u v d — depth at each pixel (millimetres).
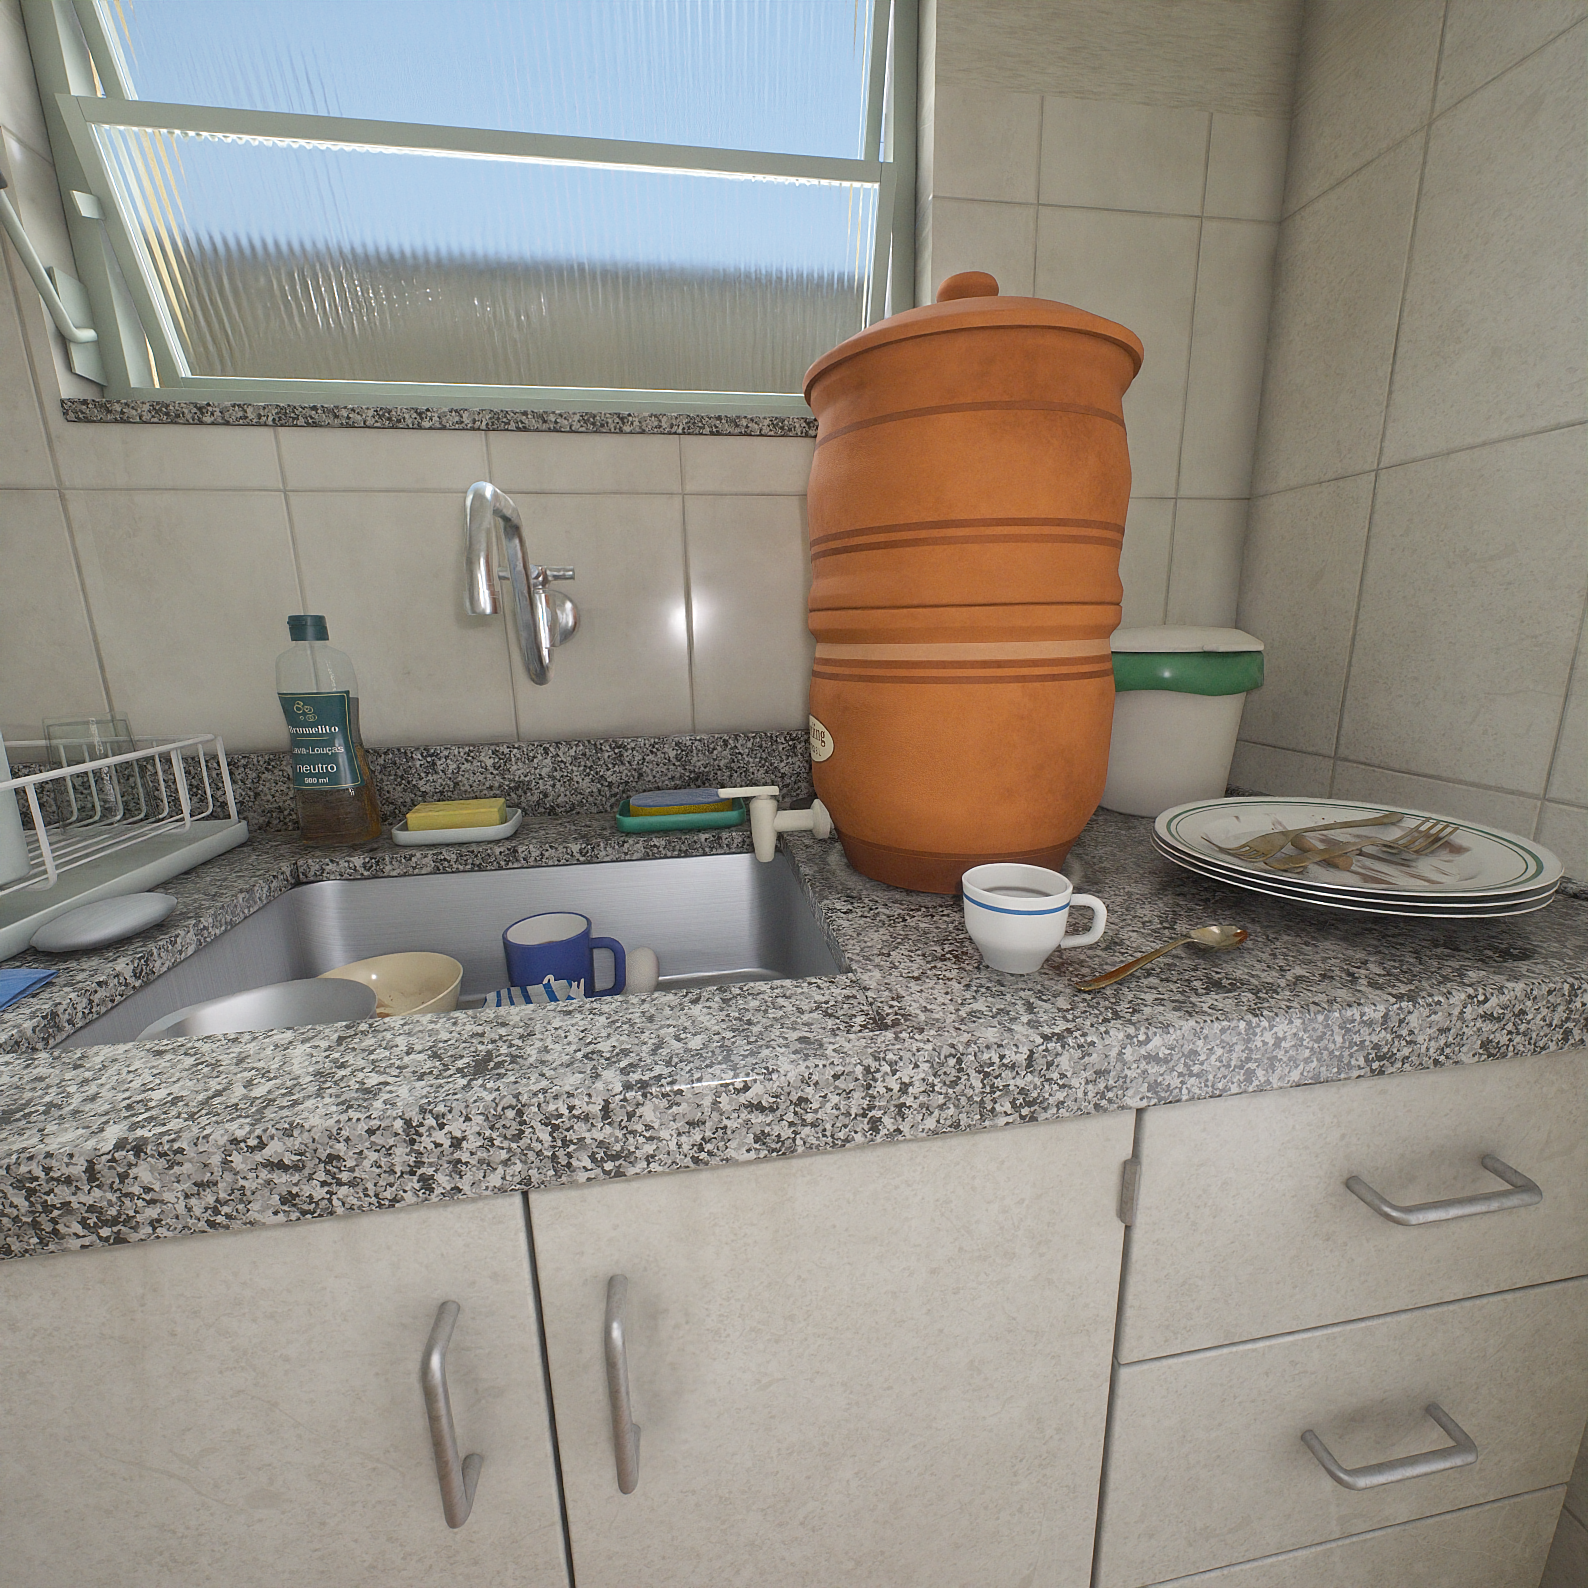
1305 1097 423
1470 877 493
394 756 777
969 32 738
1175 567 900
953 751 496
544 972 643
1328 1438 494
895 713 505
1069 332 446
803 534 819
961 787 501
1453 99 644
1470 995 385
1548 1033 400
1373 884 479
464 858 698
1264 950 452
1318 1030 372
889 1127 343
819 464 531
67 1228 290
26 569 707
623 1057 353
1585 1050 452
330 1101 313
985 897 415
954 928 494
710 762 834
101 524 709
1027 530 465
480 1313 365
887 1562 451
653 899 742
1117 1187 415
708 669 834
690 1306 385
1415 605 702
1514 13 596
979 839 517
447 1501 347
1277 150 812
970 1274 411
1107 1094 359
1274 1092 419
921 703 495
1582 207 559
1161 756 737
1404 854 562
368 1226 345
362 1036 376
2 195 579
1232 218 820
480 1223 354
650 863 733
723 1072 328
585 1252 367
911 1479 439
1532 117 587
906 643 498
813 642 847
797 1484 425
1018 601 472
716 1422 405
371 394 769
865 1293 402
